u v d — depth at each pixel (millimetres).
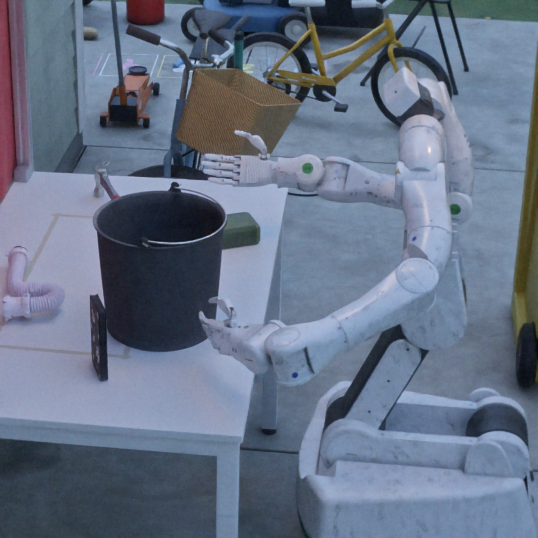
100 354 3041
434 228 2912
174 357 3164
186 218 3318
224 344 2976
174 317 3144
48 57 5562
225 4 7617
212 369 3117
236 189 3962
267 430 4276
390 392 3457
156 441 2934
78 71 6051
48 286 3346
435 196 2959
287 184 3586
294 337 2782
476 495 3383
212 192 3946
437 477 3434
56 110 5788
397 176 3002
